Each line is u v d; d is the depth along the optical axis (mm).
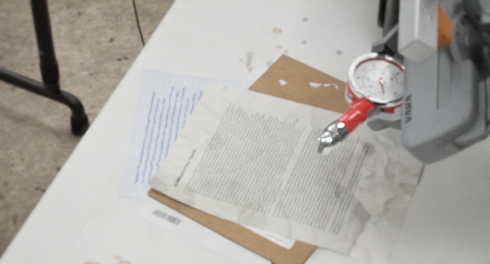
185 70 1600
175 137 1515
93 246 1398
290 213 1426
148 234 1410
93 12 2623
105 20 2605
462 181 1466
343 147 1498
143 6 2637
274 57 1618
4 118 2403
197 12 1681
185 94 1568
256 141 1506
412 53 1062
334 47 1631
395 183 1461
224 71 1599
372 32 1652
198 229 1414
